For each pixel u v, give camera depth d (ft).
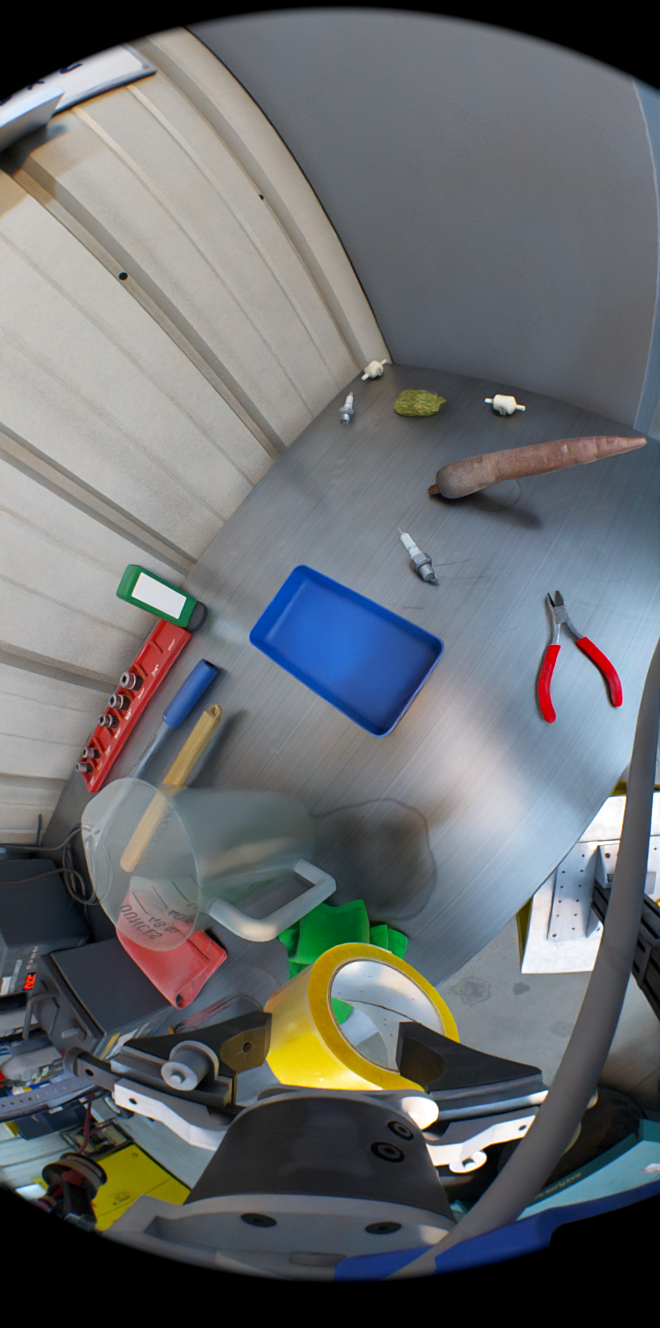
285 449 1.844
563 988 2.417
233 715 1.450
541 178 0.453
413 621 1.284
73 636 1.477
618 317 0.830
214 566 1.741
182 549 1.714
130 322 0.927
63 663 1.552
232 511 1.813
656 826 1.630
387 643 1.288
